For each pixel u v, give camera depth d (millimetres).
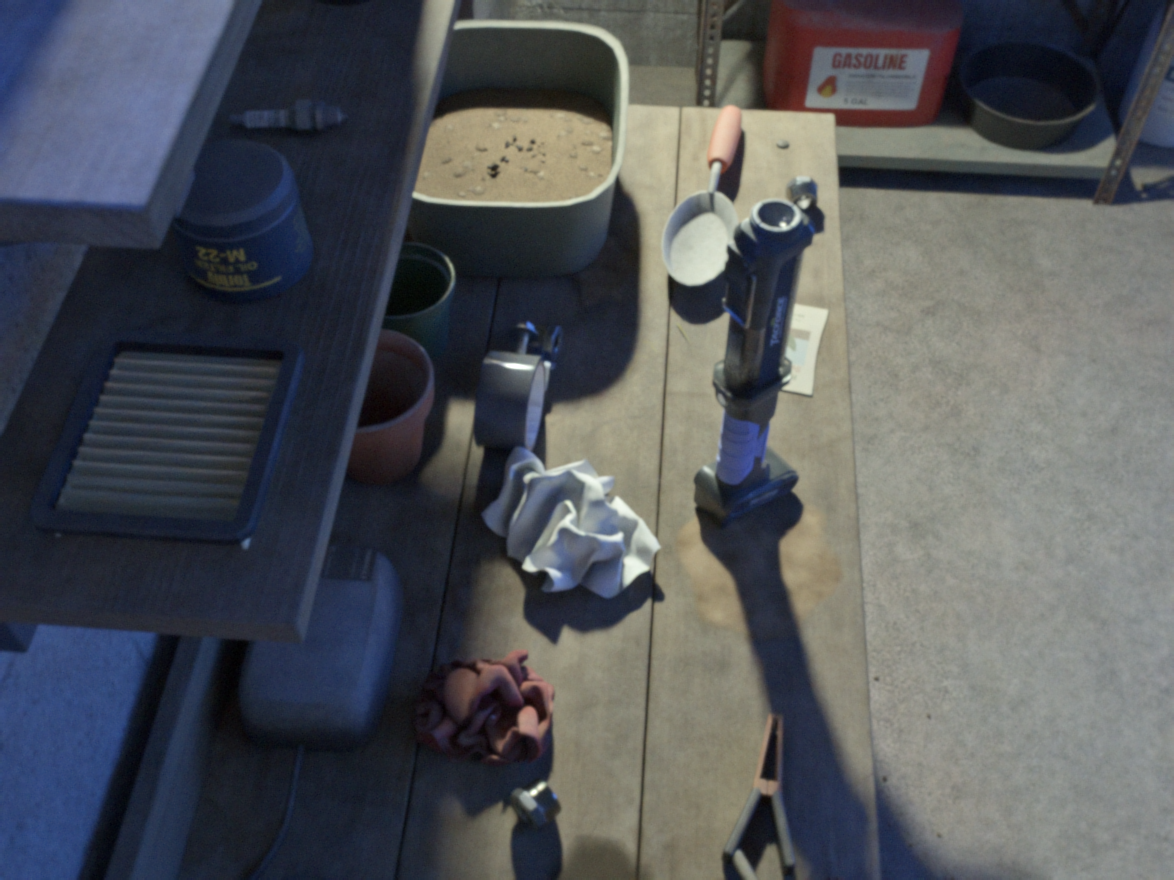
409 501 1183
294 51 914
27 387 720
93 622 639
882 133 2719
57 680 835
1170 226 2679
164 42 467
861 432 2347
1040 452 2315
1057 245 2647
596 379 1274
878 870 968
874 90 2653
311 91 885
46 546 654
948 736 1976
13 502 671
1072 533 2206
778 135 1505
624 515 1141
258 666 1010
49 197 415
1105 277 2588
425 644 1091
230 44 481
